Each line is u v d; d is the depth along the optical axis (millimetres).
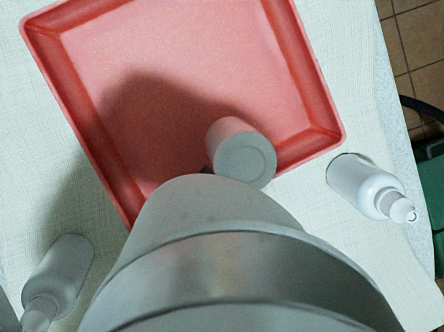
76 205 297
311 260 69
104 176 260
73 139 289
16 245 296
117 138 279
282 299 57
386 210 242
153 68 275
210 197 107
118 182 273
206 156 289
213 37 277
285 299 57
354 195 265
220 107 285
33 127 285
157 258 73
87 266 277
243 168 200
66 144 289
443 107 1280
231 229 76
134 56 272
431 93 1268
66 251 270
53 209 295
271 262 66
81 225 300
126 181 280
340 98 308
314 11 296
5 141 284
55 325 309
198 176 123
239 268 64
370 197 256
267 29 281
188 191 111
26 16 239
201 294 58
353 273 73
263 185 203
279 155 288
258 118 290
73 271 255
